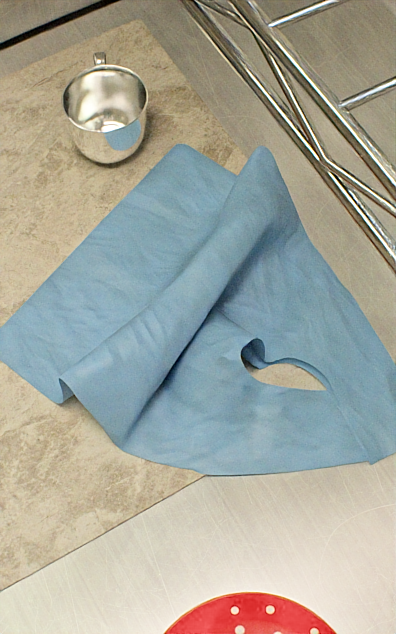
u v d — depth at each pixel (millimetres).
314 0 753
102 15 886
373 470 672
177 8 891
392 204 200
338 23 737
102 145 750
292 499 661
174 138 810
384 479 668
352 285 745
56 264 749
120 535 648
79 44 864
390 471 671
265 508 658
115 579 633
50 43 868
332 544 646
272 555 642
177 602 626
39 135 811
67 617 620
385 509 658
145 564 638
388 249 209
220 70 852
